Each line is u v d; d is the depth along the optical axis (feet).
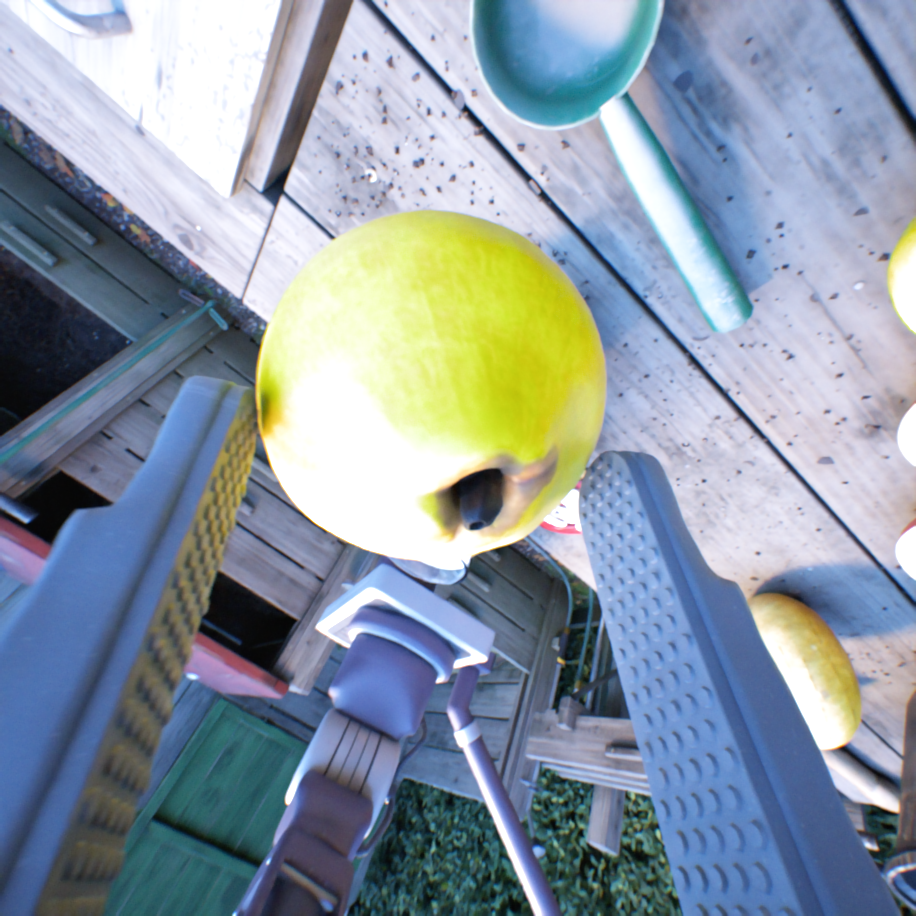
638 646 0.298
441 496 0.261
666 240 0.775
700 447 1.165
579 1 0.675
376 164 0.966
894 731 1.746
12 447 3.937
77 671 0.169
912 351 0.845
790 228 0.784
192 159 1.056
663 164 0.696
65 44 0.973
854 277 0.799
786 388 0.979
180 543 0.214
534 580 7.187
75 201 5.336
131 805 0.199
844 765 1.917
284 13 0.810
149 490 0.225
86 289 5.048
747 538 1.326
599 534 0.357
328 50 0.927
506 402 0.251
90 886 0.169
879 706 1.668
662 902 4.774
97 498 5.274
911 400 0.905
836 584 1.324
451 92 0.844
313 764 1.349
